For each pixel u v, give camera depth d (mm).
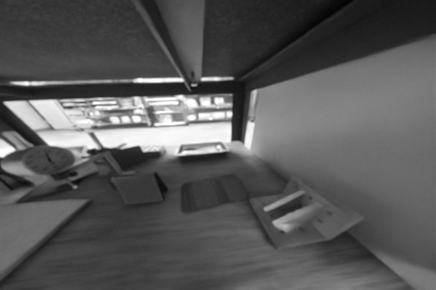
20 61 276
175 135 1660
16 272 163
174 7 122
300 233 185
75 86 470
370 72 175
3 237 199
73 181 369
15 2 131
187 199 277
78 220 237
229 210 245
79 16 154
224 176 359
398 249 169
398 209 164
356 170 205
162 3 117
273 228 194
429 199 140
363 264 155
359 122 194
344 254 166
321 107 251
